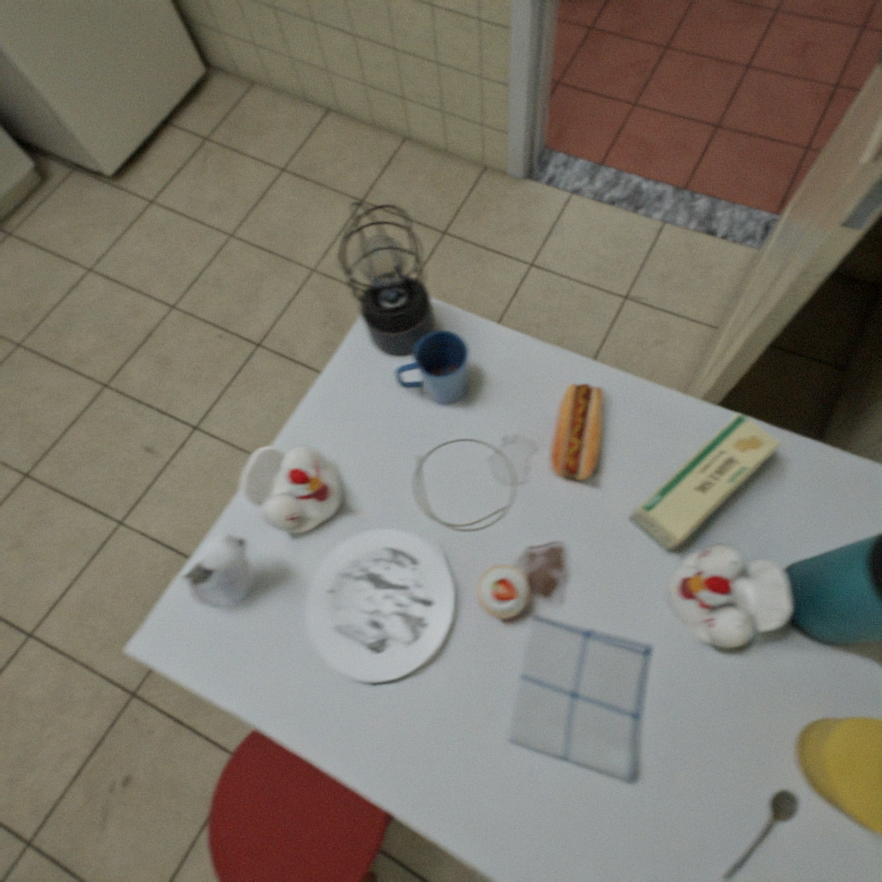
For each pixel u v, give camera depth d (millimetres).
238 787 954
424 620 738
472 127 1924
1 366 1824
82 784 1381
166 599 780
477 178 2016
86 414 1747
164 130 2171
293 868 911
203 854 1314
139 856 1321
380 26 1781
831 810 654
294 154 2101
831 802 627
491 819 665
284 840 925
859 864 636
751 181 1932
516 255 1886
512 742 687
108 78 1915
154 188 2070
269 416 1713
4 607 1545
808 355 1685
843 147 1098
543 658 718
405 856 1287
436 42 1735
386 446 845
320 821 931
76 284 1930
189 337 1833
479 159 2023
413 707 711
